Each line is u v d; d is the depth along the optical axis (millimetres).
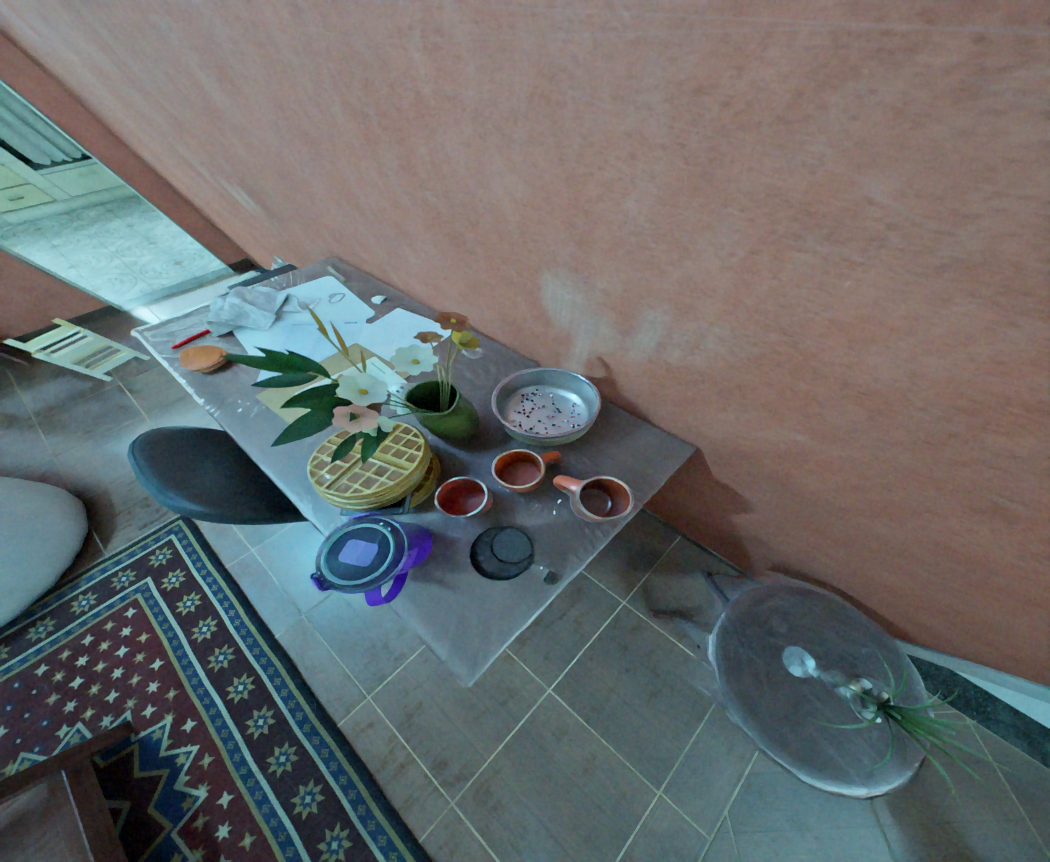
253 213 1105
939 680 928
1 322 1688
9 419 1512
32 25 884
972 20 131
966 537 358
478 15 233
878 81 156
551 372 557
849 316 247
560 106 250
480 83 272
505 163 323
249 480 570
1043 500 273
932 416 271
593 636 1000
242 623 1026
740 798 805
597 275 371
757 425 417
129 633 1018
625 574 1097
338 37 320
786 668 583
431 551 459
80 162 2617
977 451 273
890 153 171
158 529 1200
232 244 2084
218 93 562
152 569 1124
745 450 480
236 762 851
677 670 949
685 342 374
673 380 447
